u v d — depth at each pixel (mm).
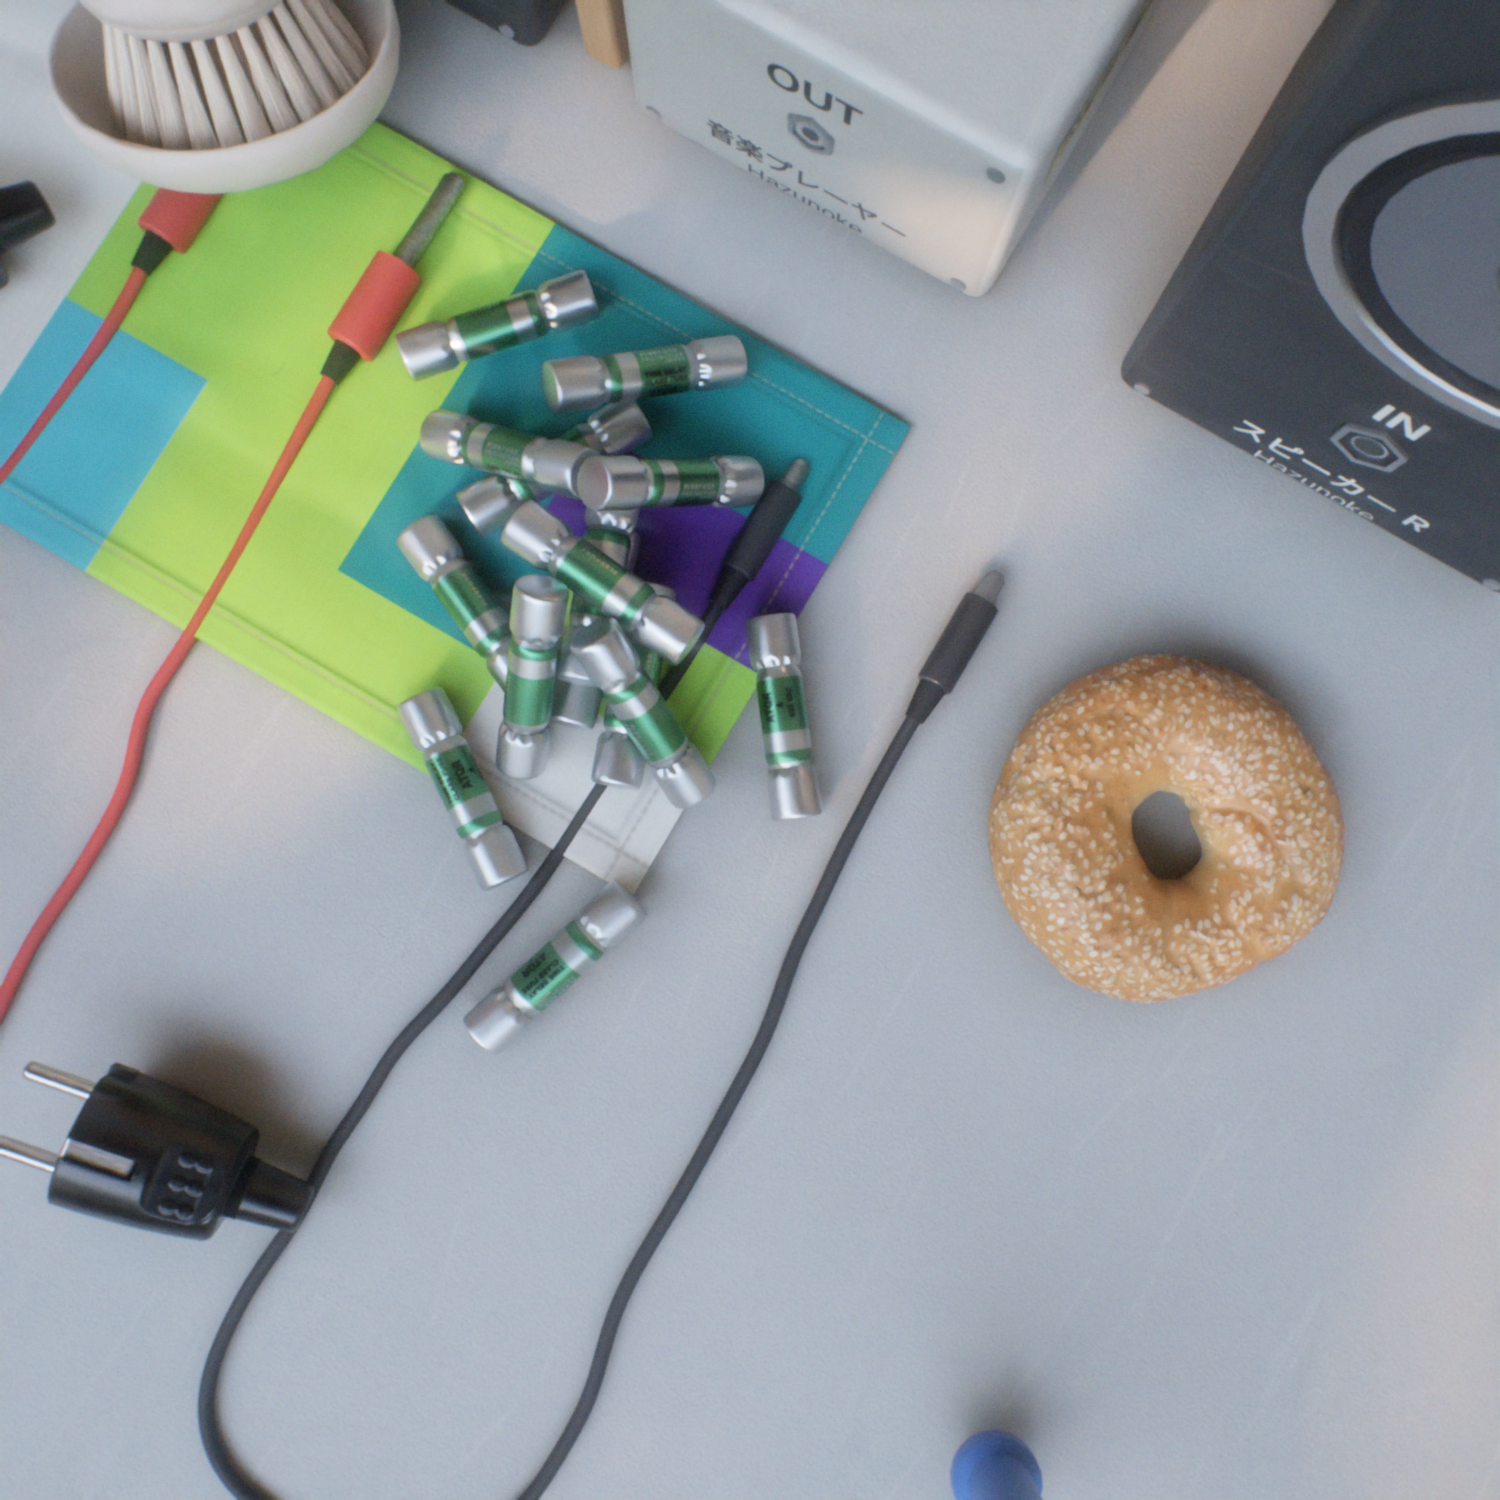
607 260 399
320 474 393
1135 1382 375
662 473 359
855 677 392
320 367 396
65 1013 382
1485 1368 375
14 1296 375
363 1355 374
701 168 405
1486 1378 375
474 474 393
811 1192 379
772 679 376
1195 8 410
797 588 391
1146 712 364
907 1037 383
